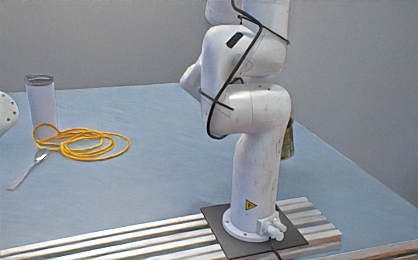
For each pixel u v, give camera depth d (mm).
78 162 1275
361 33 1249
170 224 947
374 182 1230
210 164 1290
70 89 1886
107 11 1815
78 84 1888
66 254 862
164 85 1992
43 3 1729
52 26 1770
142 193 1129
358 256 962
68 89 1883
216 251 873
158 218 1029
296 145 1437
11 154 1309
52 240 947
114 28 1850
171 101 1794
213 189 1159
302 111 1585
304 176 1244
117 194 1121
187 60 2010
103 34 1844
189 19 1941
